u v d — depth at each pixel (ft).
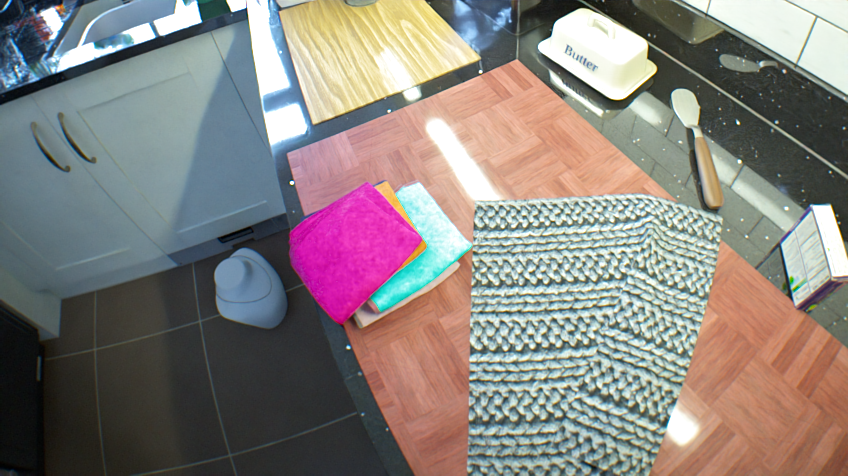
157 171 2.937
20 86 1.947
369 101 1.922
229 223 3.554
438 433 0.762
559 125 1.752
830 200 1.214
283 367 2.823
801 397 0.660
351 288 1.076
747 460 0.560
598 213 1.357
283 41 2.388
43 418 1.569
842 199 1.201
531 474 0.649
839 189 1.243
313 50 2.288
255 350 2.927
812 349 0.773
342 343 0.985
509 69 2.098
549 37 2.321
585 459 0.658
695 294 1.039
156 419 2.068
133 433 1.864
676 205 1.341
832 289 0.801
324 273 1.134
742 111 1.706
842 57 1.275
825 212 0.975
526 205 1.414
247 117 3.215
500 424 0.778
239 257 3.126
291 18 2.597
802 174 1.350
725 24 1.772
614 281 1.127
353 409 2.552
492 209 1.408
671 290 1.067
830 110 1.330
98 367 2.309
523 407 0.817
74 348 2.379
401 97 1.954
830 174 1.315
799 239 1.013
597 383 0.849
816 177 1.321
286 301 3.356
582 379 0.870
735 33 1.706
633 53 1.841
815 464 0.473
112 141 2.609
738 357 0.831
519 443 0.728
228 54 2.910
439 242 1.266
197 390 2.445
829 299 0.892
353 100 1.930
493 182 1.517
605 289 1.107
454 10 2.614
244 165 3.387
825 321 0.834
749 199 1.310
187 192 3.182
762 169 1.415
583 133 1.701
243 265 2.986
